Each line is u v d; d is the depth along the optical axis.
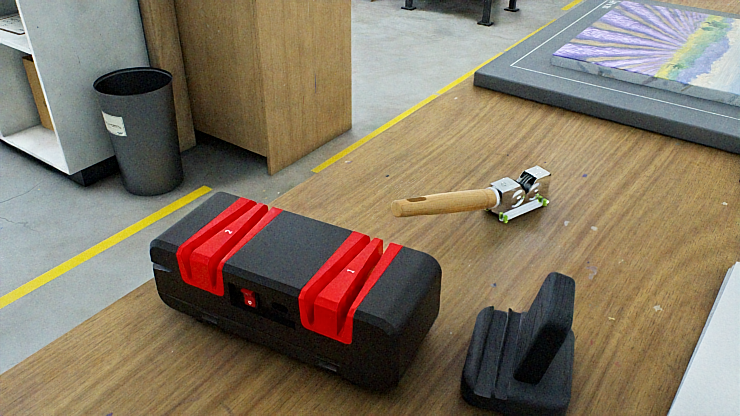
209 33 2.300
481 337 0.488
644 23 1.136
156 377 0.481
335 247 0.491
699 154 0.800
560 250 0.624
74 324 1.756
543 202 0.690
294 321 0.473
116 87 2.287
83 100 2.241
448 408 0.460
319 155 2.612
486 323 0.502
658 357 0.504
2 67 2.416
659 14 1.186
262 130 2.371
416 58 3.618
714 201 0.705
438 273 0.483
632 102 0.876
